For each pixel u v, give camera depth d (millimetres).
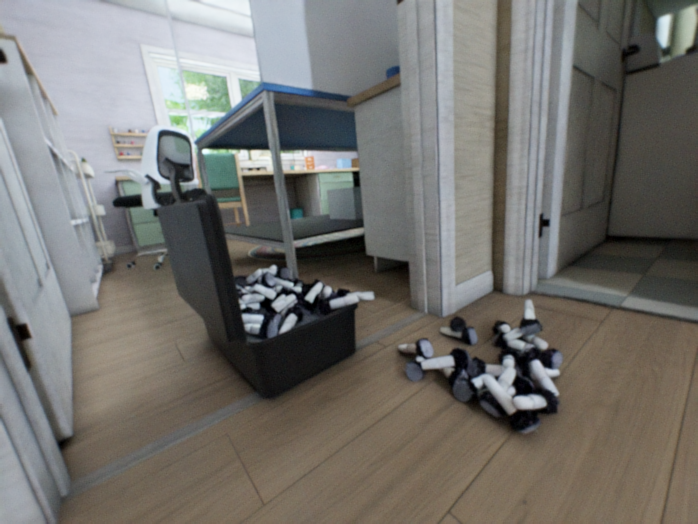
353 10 1436
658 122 1531
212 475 479
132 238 3194
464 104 902
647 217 1639
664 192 1569
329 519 398
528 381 575
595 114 1312
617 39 1387
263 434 553
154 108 3220
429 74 811
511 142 984
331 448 509
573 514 377
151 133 2013
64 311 1108
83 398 716
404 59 862
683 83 1440
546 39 910
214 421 594
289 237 1399
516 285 1081
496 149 1040
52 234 1249
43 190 1216
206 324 930
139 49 3084
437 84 806
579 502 390
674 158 1515
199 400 667
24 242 745
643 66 1530
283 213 1356
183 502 439
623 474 420
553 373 623
